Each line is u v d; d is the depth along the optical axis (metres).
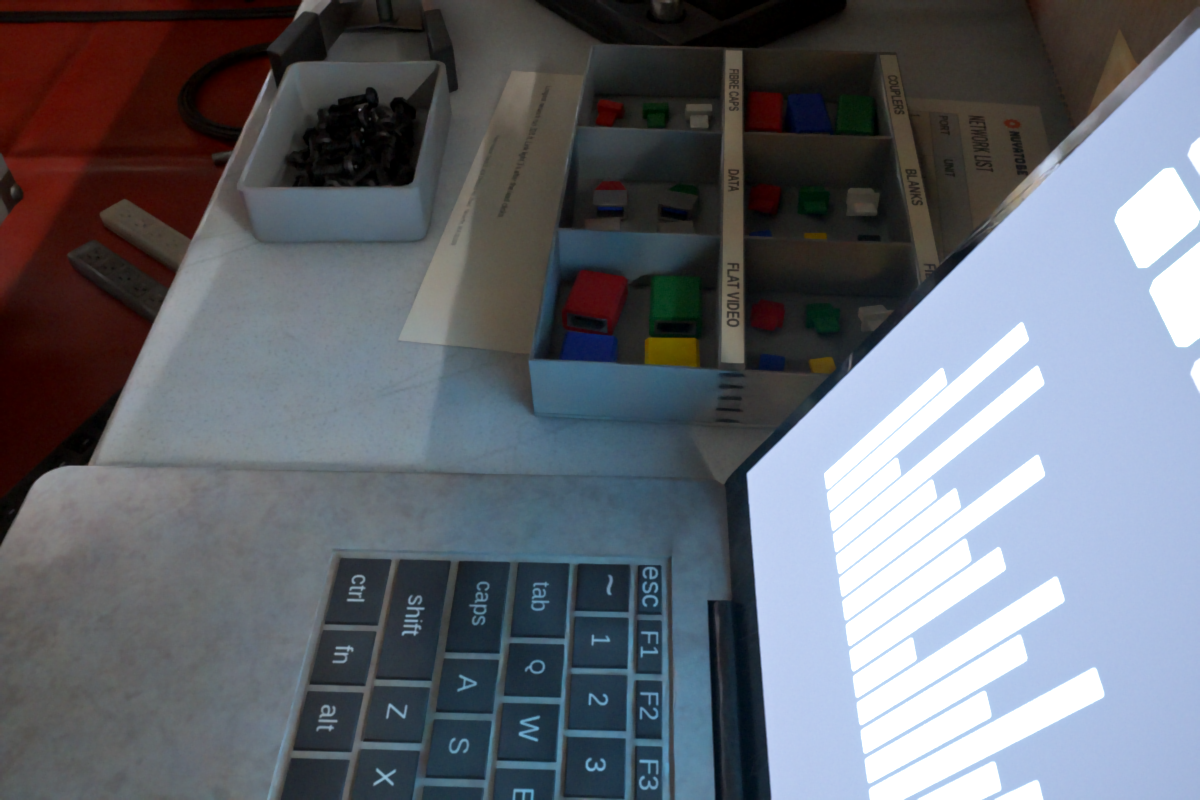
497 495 0.353
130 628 0.321
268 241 0.465
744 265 0.404
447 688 0.305
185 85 1.944
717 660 0.308
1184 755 0.170
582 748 0.292
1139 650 0.185
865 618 0.259
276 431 0.389
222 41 2.101
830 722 0.258
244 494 0.356
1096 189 0.236
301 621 0.321
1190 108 0.219
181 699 0.304
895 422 0.276
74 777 0.289
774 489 0.323
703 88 0.536
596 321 0.415
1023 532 0.220
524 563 0.335
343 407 0.397
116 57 2.065
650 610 0.322
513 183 0.494
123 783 0.287
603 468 0.374
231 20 2.162
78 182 1.773
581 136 0.475
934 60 0.566
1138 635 0.186
